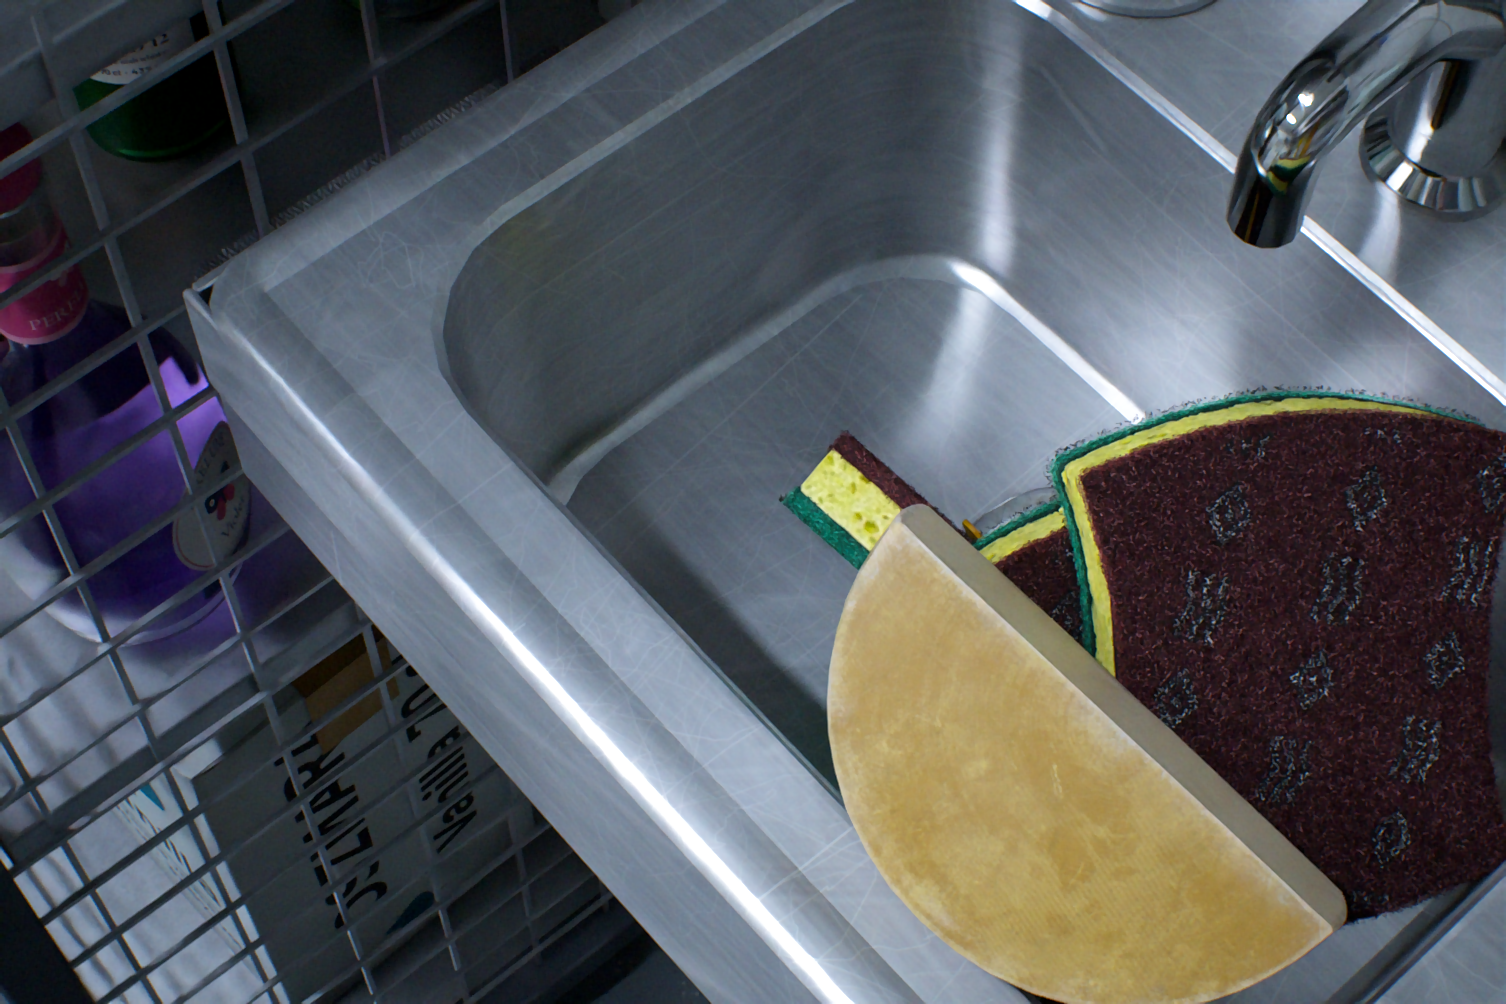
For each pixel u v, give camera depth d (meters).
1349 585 0.585
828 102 0.776
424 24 1.154
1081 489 0.567
